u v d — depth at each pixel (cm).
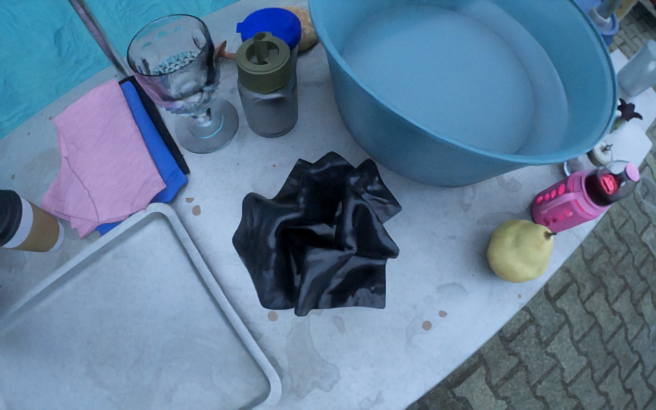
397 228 38.4
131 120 38.6
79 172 36.9
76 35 61.1
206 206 38.6
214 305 34.6
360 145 40.9
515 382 103.0
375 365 33.4
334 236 37.7
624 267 117.6
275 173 40.2
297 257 35.8
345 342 34.2
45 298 33.4
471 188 40.4
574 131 29.6
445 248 37.8
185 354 32.8
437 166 31.6
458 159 27.9
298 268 36.1
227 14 49.1
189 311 34.4
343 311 35.2
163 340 33.2
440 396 101.8
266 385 31.9
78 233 36.4
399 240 38.0
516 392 101.7
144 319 33.8
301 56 46.3
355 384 32.7
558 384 102.1
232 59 44.4
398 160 35.4
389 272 36.8
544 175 41.5
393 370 33.3
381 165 41.0
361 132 36.4
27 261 35.3
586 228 39.1
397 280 36.5
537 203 38.2
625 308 111.6
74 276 34.4
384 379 32.9
